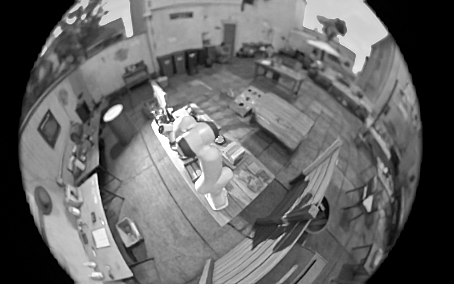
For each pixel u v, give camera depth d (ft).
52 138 1.930
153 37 9.611
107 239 1.974
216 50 16.460
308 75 17.725
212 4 9.767
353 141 7.982
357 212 3.976
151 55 11.156
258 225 4.713
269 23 17.098
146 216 4.697
